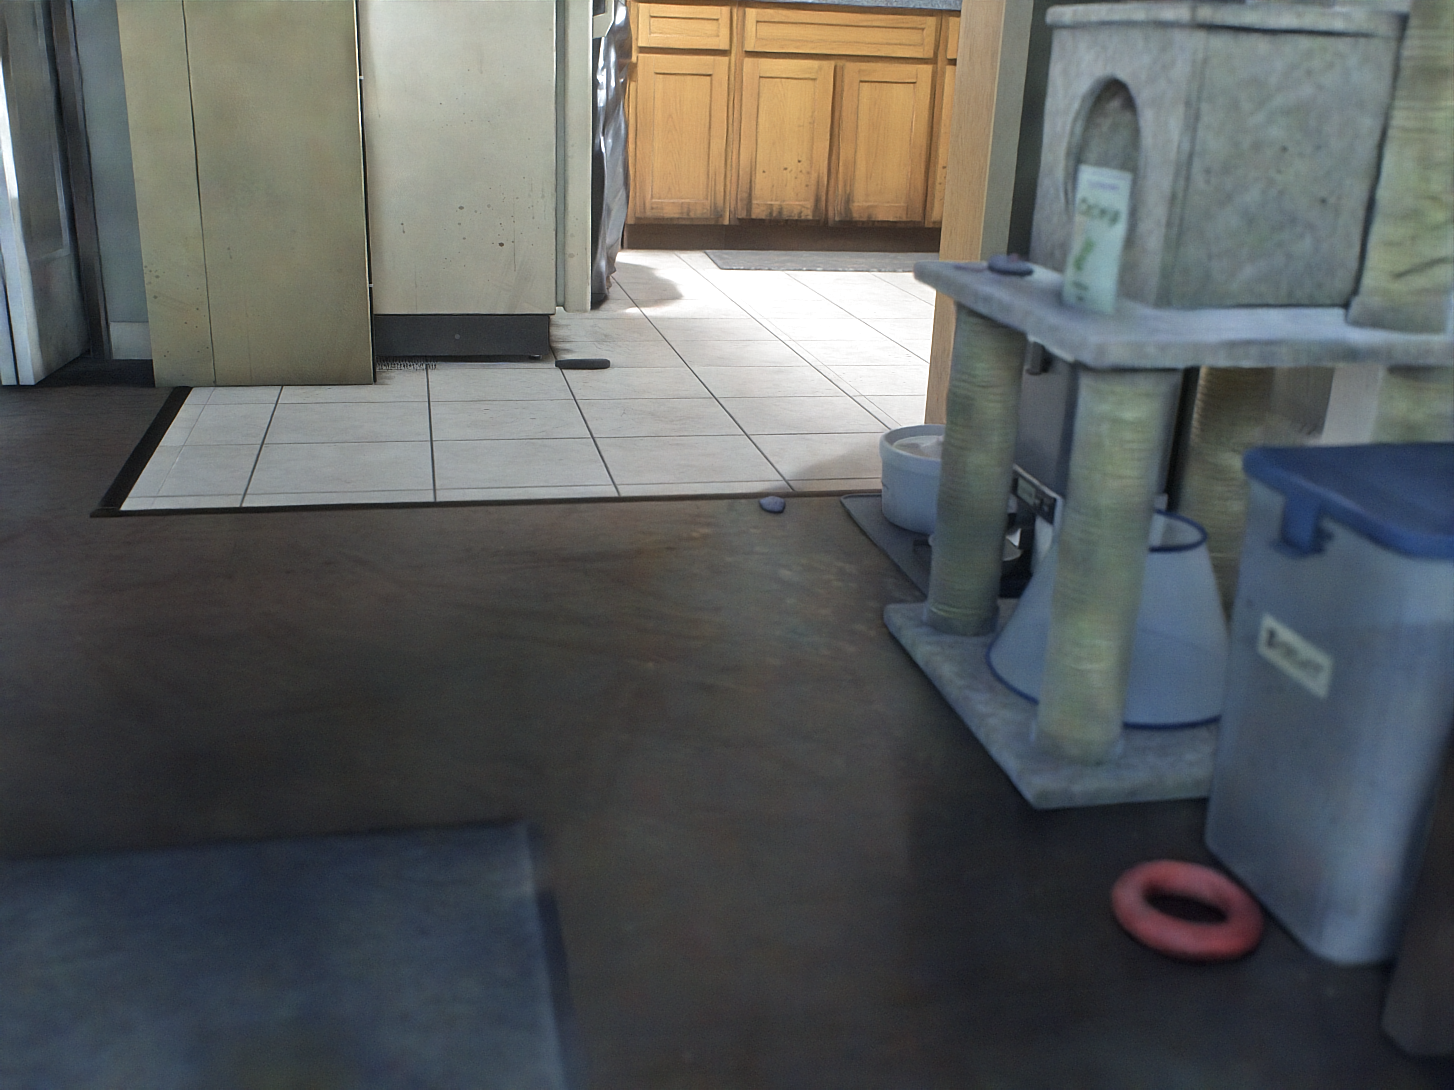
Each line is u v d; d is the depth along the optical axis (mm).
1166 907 1272
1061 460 2058
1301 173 1427
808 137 5092
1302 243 1454
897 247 5395
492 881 1259
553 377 3175
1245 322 1387
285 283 2929
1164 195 1418
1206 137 1392
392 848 1304
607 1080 1032
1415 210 1334
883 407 3026
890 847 1350
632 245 5180
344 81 2820
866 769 1495
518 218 3173
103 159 3040
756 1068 1051
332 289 2953
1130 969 1183
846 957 1184
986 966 1179
